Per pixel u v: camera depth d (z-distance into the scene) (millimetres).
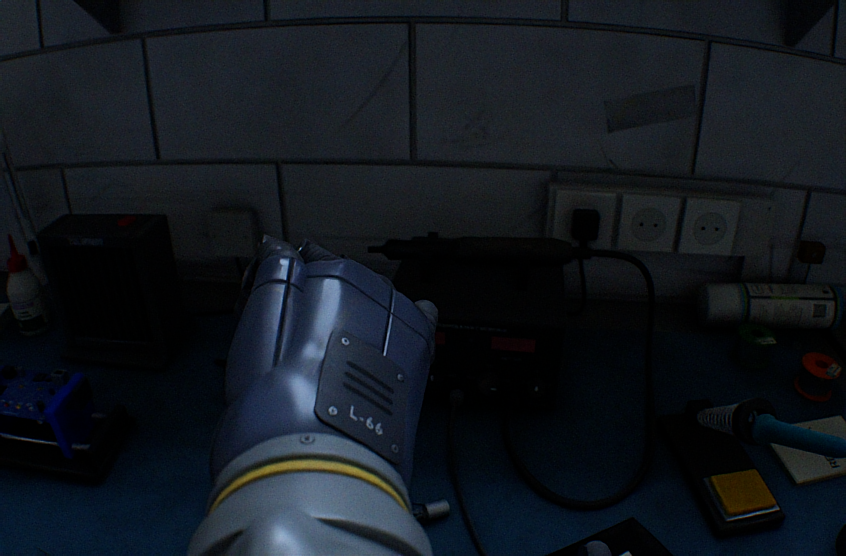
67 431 565
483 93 800
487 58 777
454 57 781
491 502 566
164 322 740
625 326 846
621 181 836
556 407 690
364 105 824
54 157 903
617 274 905
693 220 805
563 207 818
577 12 736
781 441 463
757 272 877
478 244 686
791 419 650
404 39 776
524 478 593
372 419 185
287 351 193
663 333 824
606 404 693
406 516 145
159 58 813
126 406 683
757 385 712
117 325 742
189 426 657
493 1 741
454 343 645
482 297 665
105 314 735
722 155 800
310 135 851
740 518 506
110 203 933
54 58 821
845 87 724
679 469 594
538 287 685
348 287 220
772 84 742
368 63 796
